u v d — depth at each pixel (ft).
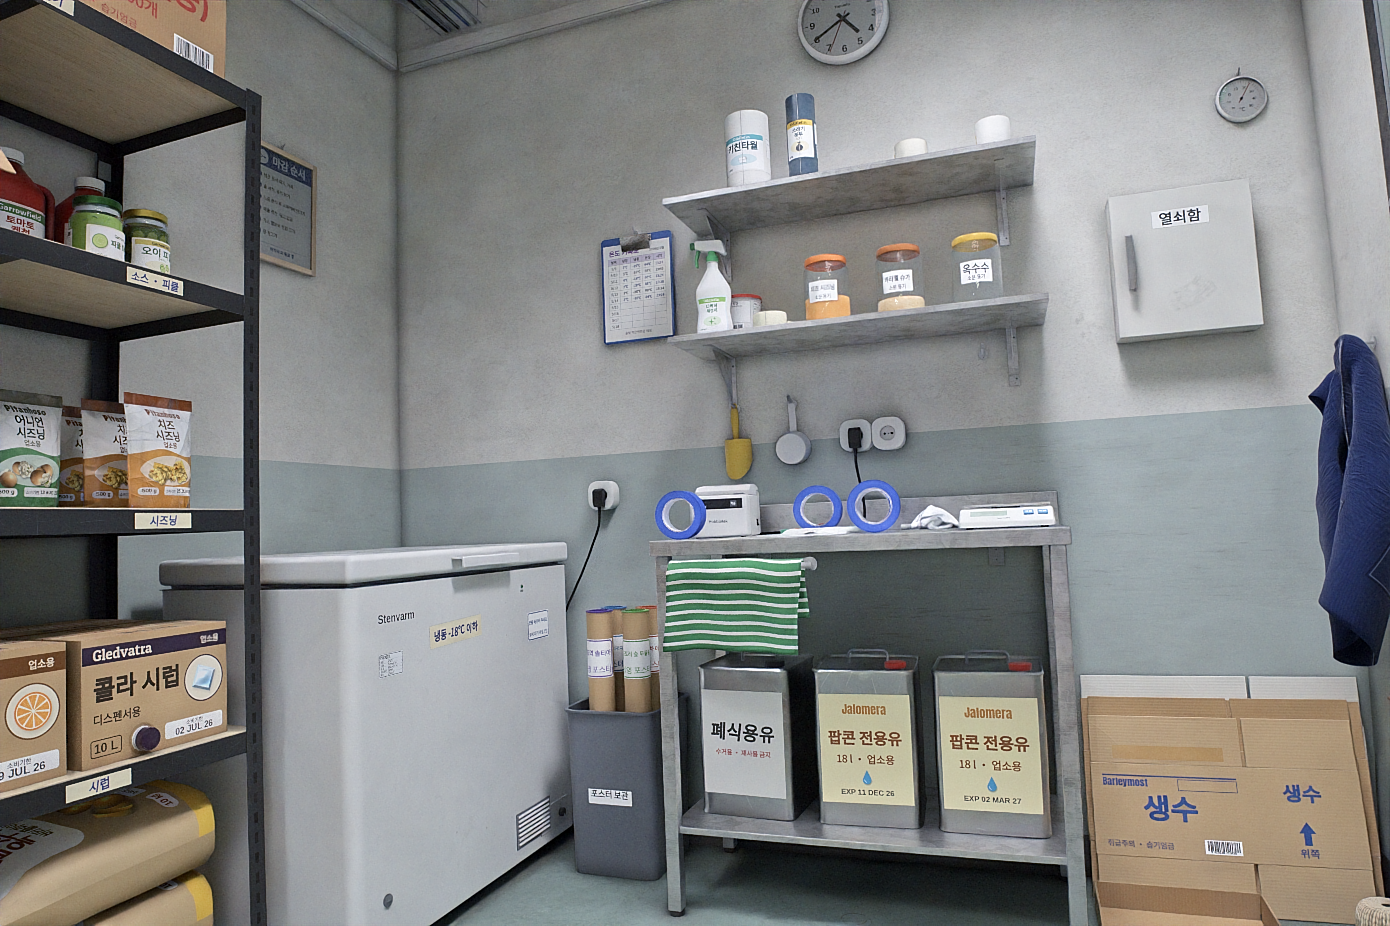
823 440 7.612
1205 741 6.283
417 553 6.178
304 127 8.149
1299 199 6.423
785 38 7.930
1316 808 5.908
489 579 7.015
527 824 7.290
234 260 7.301
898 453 7.380
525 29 8.818
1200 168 6.674
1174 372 6.670
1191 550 6.564
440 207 9.181
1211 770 6.208
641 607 7.799
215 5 5.600
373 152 9.069
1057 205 7.034
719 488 7.233
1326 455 5.704
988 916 6.113
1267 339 6.456
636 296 8.251
